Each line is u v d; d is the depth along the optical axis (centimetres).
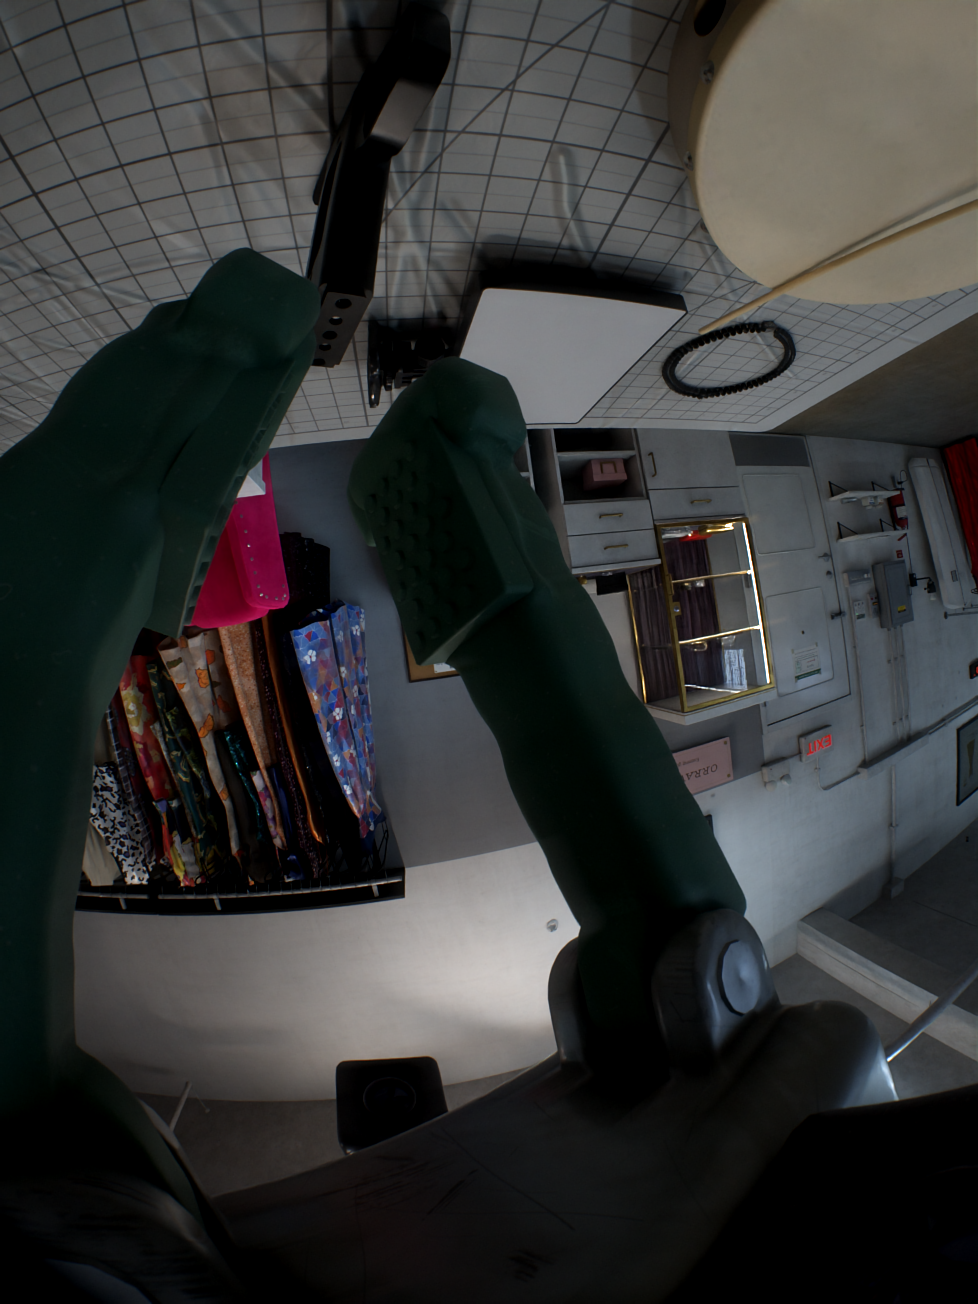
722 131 13.0
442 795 242.1
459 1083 210.0
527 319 28.7
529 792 6.1
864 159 13.6
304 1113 165.1
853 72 9.5
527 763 6.1
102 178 11.0
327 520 242.8
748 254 20.7
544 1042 232.5
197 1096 144.1
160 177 12.7
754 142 13.5
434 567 6.5
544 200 21.3
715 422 59.0
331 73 11.4
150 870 157.7
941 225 16.8
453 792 244.1
